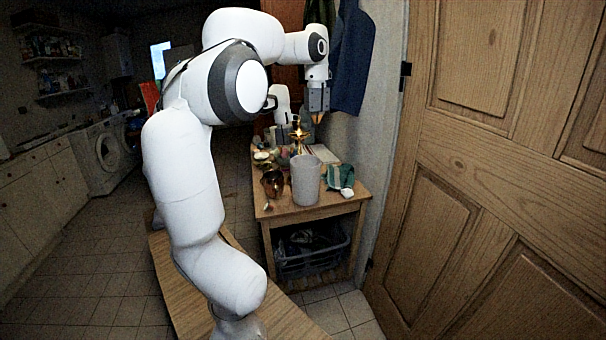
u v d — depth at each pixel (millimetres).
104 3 1875
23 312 674
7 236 757
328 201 843
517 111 267
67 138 1550
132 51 3024
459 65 380
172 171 231
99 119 2164
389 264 804
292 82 1471
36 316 684
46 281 900
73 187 1610
